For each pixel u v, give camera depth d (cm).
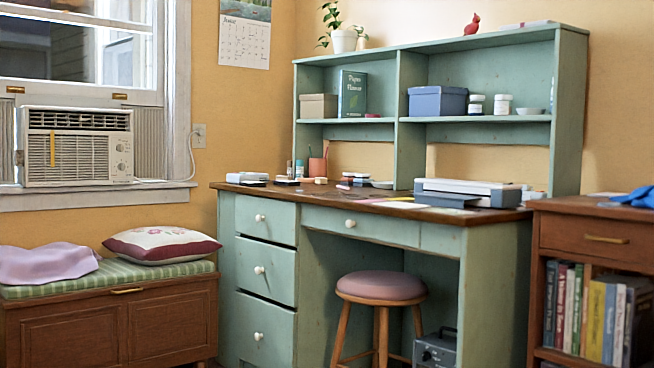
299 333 210.1
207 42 272.6
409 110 222.7
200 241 232.2
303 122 268.6
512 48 205.3
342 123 267.1
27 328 191.3
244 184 230.9
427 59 232.9
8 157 230.0
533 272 160.4
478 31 220.0
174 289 223.5
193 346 230.4
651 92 175.3
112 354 209.6
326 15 257.9
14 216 225.7
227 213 243.7
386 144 257.1
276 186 234.1
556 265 160.0
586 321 154.5
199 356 232.4
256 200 223.8
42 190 227.2
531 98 200.4
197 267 229.3
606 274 159.3
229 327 245.1
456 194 181.7
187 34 264.1
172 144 265.0
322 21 286.8
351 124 267.8
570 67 180.0
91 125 236.7
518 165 209.1
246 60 285.9
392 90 248.3
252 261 227.0
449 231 158.4
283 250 211.7
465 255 154.5
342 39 253.4
